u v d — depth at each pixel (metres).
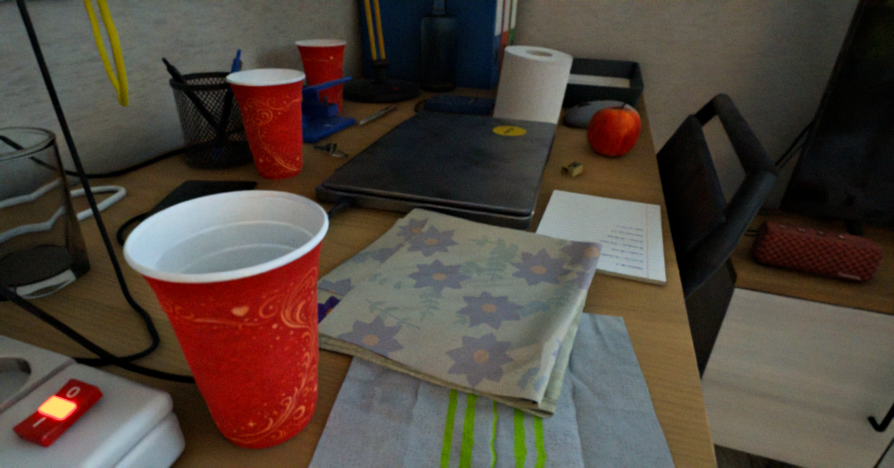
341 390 0.265
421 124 0.671
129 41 0.564
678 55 1.069
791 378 0.874
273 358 0.206
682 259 0.431
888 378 0.818
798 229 0.828
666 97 1.113
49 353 0.234
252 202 0.240
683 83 1.089
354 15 1.041
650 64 1.094
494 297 0.328
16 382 0.230
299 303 0.205
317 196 0.487
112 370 0.279
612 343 0.305
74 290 0.348
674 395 0.269
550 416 0.248
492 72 0.993
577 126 0.747
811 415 0.893
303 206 0.233
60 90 0.501
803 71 1.009
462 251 0.390
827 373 0.848
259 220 0.242
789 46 0.998
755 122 1.077
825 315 0.806
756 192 0.401
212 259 0.238
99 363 0.280
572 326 0.306
